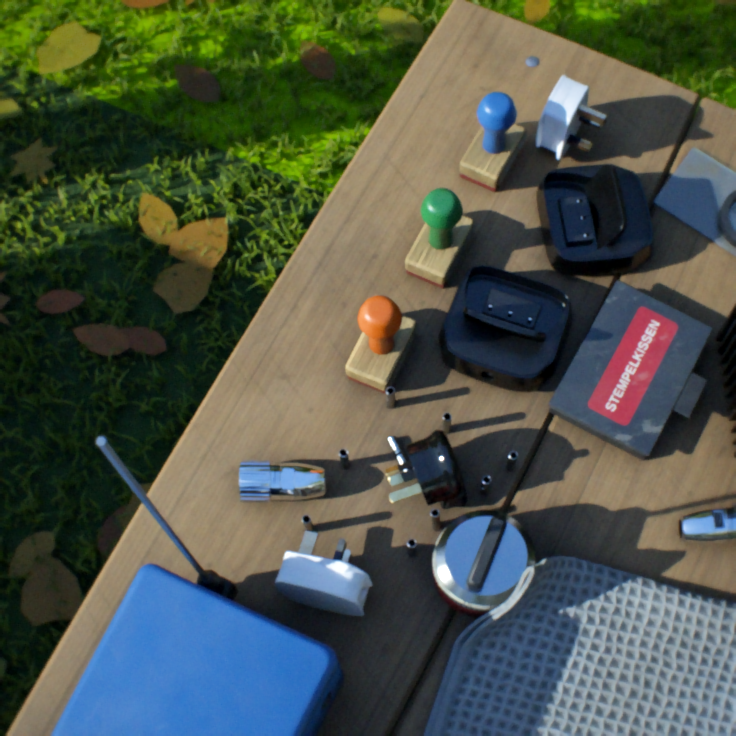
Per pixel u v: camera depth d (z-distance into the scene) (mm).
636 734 657
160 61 1780
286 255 1655
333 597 663
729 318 726
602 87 849
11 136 1732
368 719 675
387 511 726
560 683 671
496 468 735
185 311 1599
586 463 735
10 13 1847
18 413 1569
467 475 734
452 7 882
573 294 782
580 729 659
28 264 1646
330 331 775
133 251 1633
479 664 681
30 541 1475
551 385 756
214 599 621
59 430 1558
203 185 1705
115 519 1486
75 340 1596
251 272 1621
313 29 1804
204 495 732
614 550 712
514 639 684
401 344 748
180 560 716
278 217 1666
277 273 1644
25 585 1451
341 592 662
